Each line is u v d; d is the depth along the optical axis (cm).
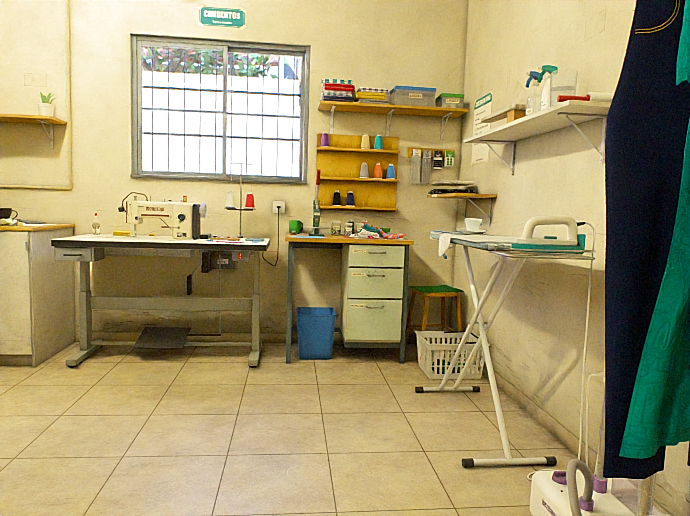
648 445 95.0
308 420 235.9
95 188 343.0
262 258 359.9
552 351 232.5
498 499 175.8
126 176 344.4
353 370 310.7
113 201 345.2
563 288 224.4
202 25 339.2
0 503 163.3
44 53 330.8
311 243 356.0
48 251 308.6
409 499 174.2
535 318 249.3
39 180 338.7
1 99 330.9
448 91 361.5
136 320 355.1
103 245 287.8
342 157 357.3
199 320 359.8
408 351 356.3
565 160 225.0
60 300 326.4
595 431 198.5
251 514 162.7
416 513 166.2
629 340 106.0
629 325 105.7
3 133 333.2
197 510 163.8
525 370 258.5
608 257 106.4
